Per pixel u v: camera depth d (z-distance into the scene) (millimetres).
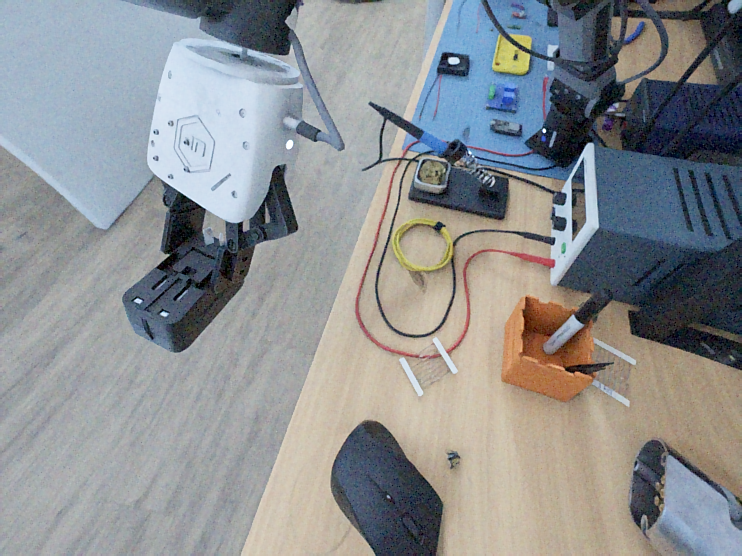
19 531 1113
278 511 428
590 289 546
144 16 1549
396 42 2386
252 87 251
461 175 675
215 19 249
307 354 1287
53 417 1225
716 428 478
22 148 1263
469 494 433
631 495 438
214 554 1043
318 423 470
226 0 240
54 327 1371
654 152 671
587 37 499
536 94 825
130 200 1657
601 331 531
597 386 491
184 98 275
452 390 488
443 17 1021
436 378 496
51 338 1351
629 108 732
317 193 1687
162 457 1146
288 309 1378
